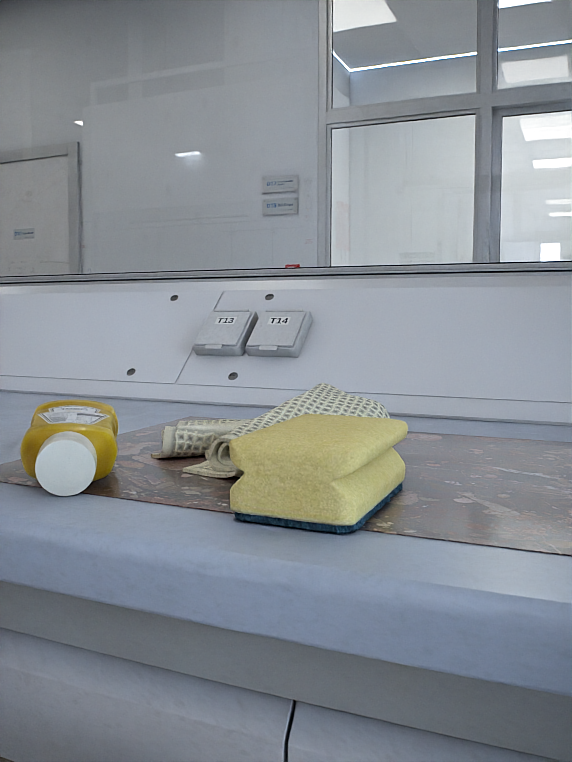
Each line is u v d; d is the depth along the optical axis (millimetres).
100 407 596
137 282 1371
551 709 342
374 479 445
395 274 1164
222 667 418
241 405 969
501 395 852
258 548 378
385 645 329
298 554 369
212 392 1000
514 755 356
